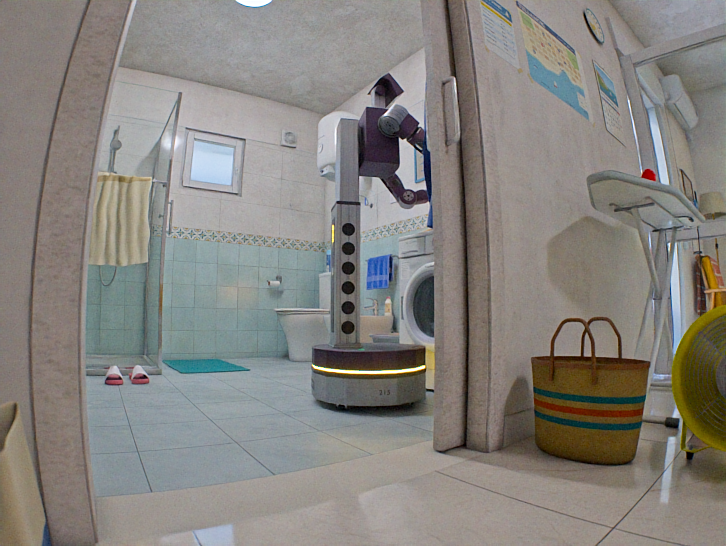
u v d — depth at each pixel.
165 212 2.500
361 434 1.318
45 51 0.536
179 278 3.359
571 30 1.792
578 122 1.644
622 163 1.956
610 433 0.888
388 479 0.925
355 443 1.218
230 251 3.643
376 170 1.975
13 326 0.505
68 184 0.558
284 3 2.539
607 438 0.892
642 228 1.402
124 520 0.628
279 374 2.679
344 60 3.297
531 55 1.456
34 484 0.421
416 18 2.714
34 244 0.532
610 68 2.095
